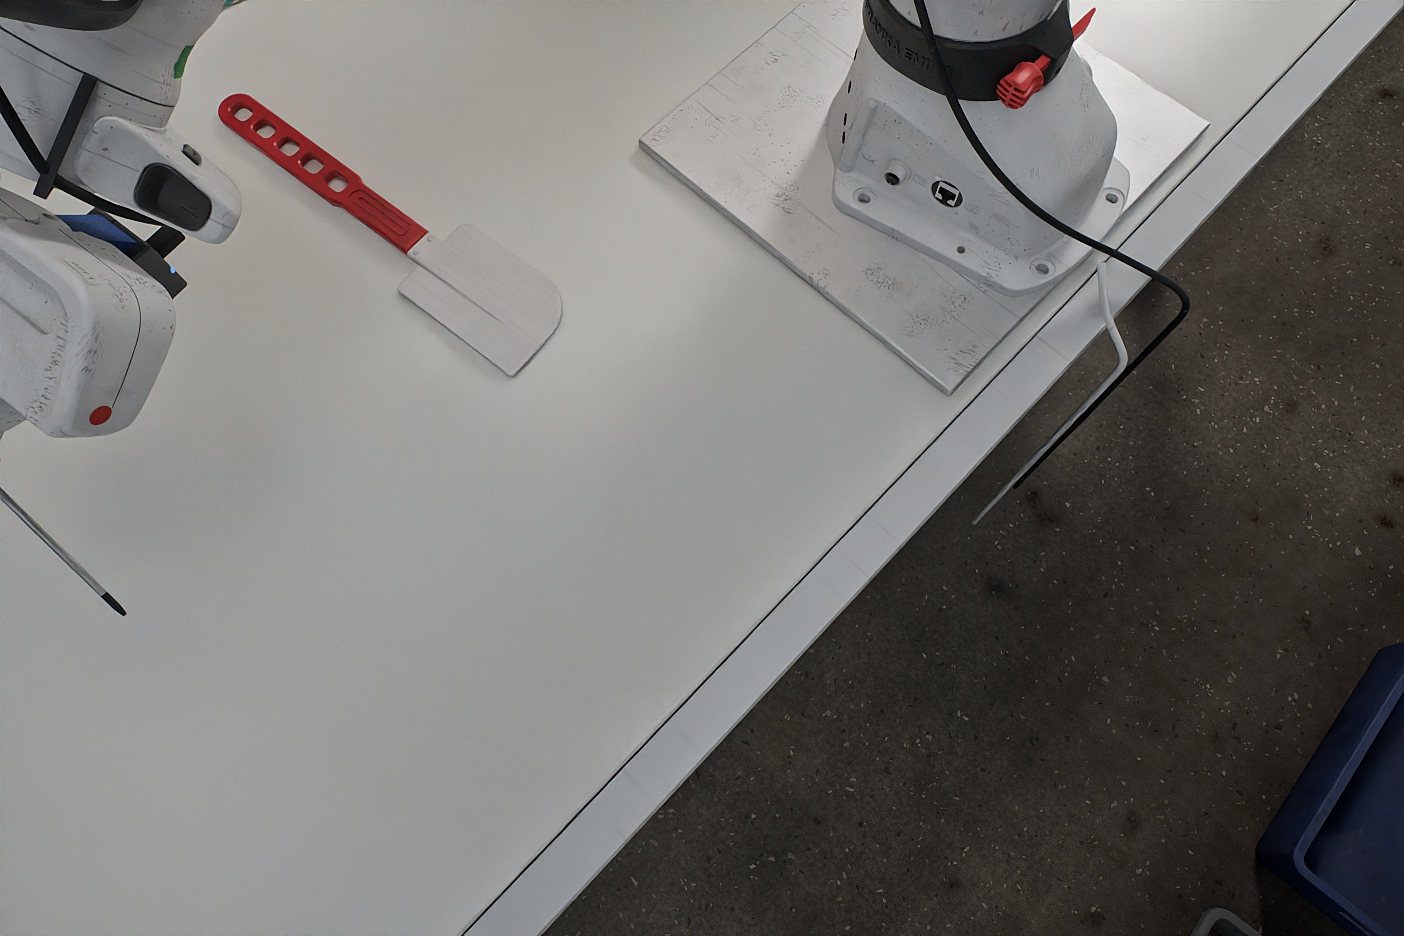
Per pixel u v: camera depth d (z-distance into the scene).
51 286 0.376
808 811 1.222
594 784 0.524
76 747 0.541
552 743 0.533
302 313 0.639
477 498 0.587
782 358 0.615
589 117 0.690
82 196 0.389
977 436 0.594
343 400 0.614
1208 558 1.323
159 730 0.543
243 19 0.735
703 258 0.644
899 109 0.566
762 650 0.550
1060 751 1.238
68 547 0.584
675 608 0.558
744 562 0.567
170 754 0.538
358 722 0.540
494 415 0.607
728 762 1.247
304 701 0.546
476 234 0.650
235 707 0.546
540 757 0.530
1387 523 1.333
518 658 0.550
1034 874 1.187
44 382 0.390
